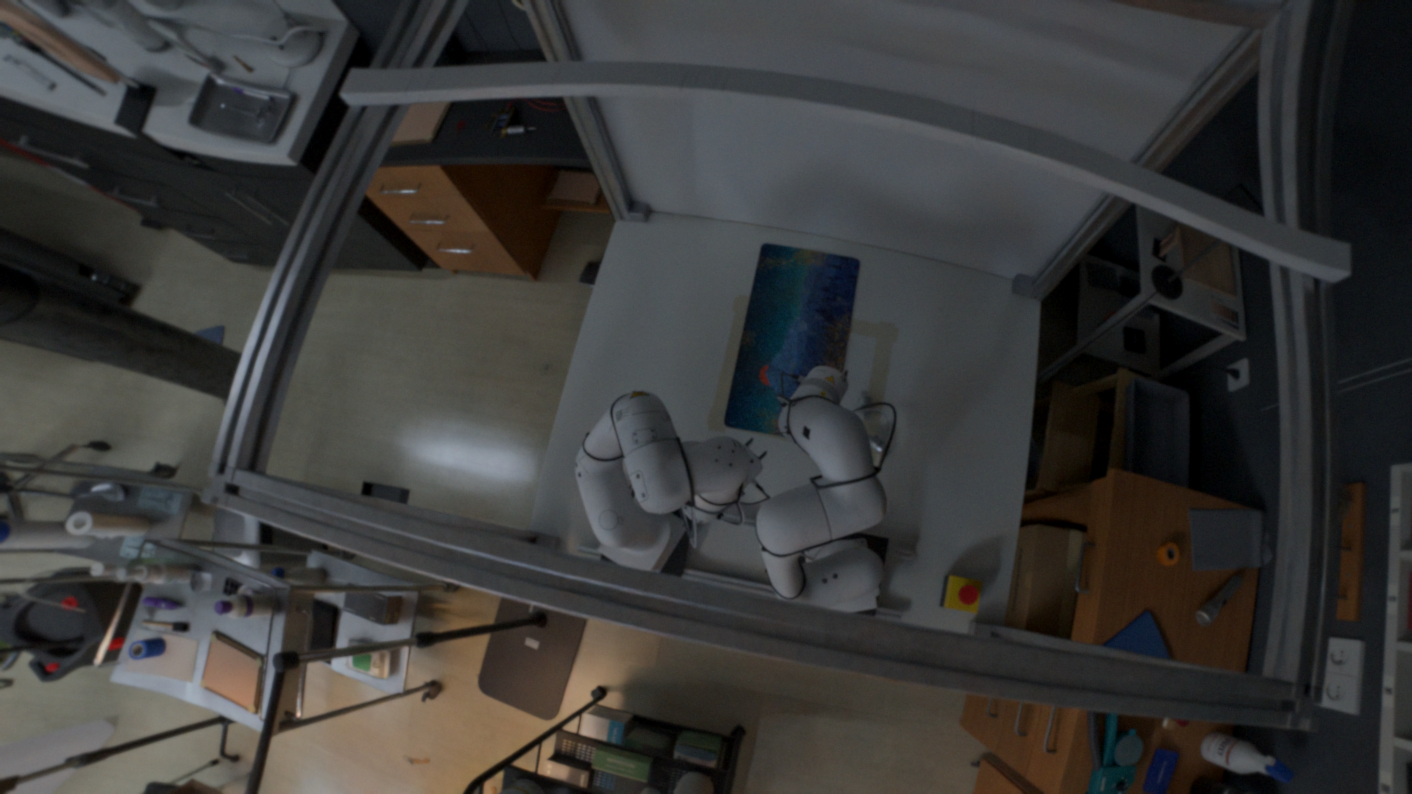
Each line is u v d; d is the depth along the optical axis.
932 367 1.215
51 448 2.013
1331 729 0.841
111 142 1.313
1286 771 0.840
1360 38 0.884
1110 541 1.135
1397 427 0.825
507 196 1.688
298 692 1.088
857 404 1.206
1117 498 1.146
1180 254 1.284
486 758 1.853
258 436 0.420
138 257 2.135
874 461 1.191
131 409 2.035
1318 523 0.379
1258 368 1.223
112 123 1.202
